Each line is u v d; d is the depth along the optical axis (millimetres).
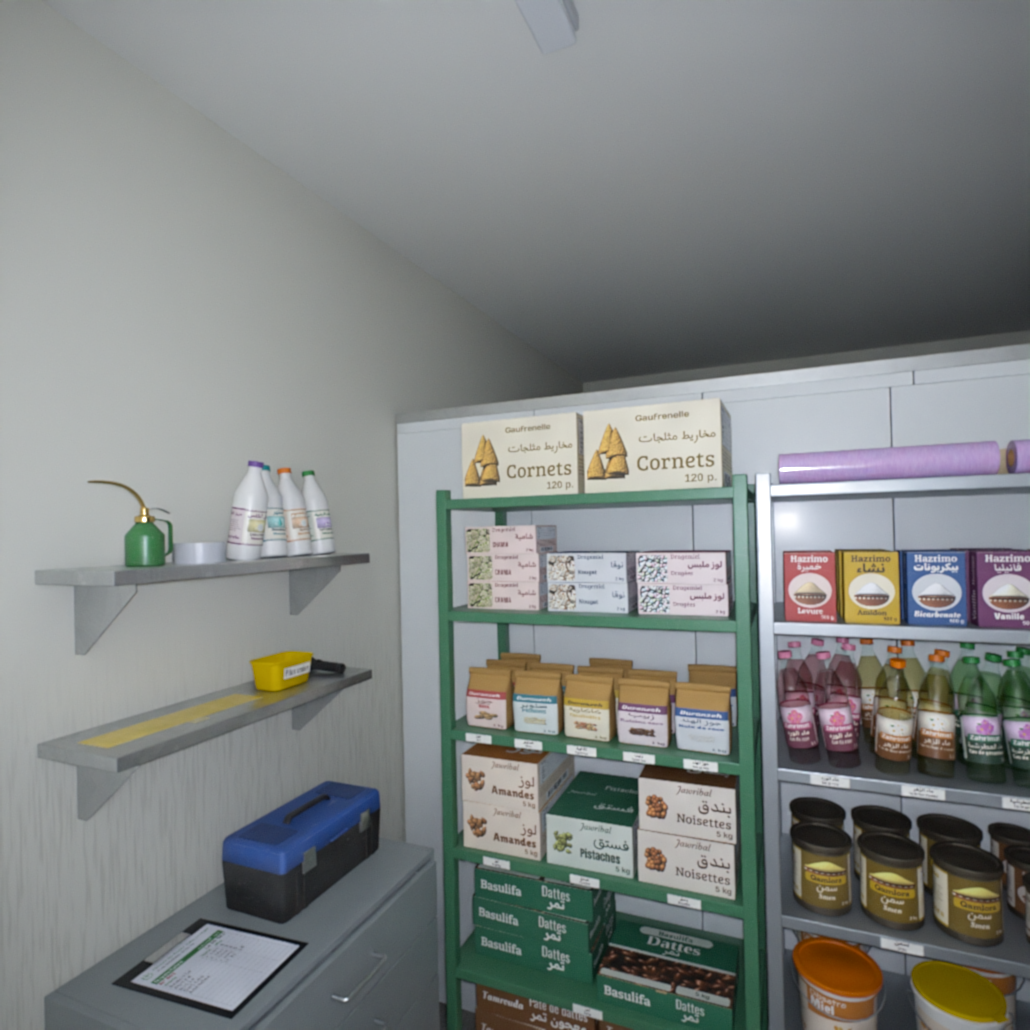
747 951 1550
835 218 2352
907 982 1773
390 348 2487
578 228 2385
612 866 1714
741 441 1989
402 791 2492
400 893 1652
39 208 1313
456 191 2107
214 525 1699
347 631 2203
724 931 2011
